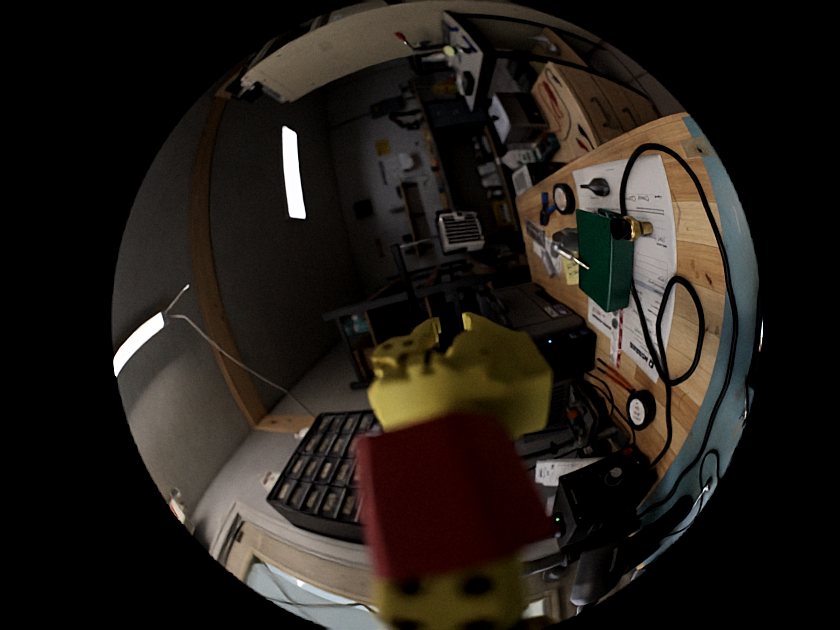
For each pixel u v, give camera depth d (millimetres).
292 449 888
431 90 2482
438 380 74
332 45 312
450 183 2500
